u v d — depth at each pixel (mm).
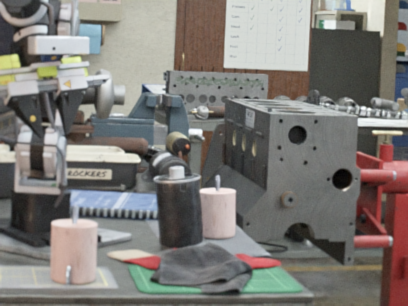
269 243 4799
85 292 1409
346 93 9349
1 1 1461
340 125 2164
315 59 9272
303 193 2147
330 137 2159
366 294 4906
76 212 1461
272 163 2130
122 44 7070
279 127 2132
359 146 9389
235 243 1808
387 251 2442
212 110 4540
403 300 2421
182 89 4665
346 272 5370
